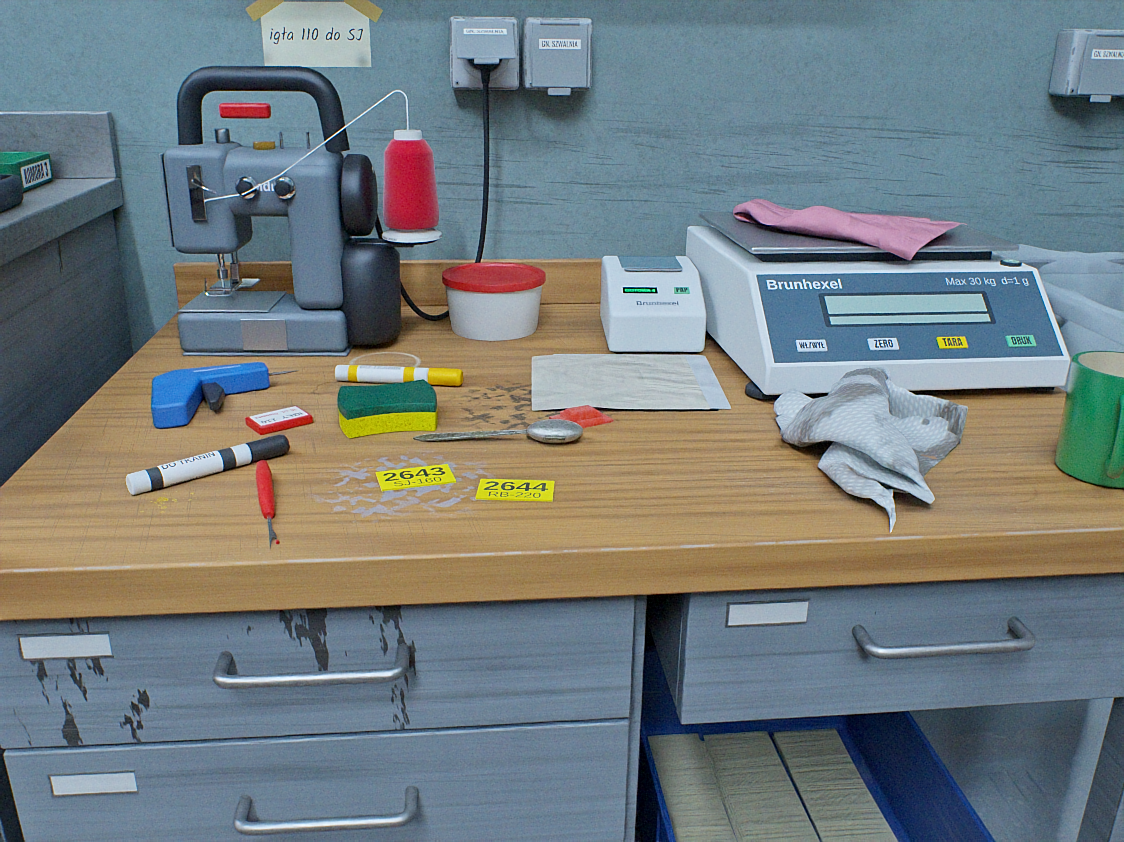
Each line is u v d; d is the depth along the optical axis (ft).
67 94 3.934
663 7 4.047
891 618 2.534
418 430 2.949
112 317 4.035
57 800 2.477
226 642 2.363
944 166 4.402
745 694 2.572
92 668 2.352
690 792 4.138
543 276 3.876
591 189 4.282
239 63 3.960
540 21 3.835
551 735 2.556
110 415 3.042
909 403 2.956
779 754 4.438
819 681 2.582
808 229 3.509
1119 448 2.469
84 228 3.751
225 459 2.634
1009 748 5.464
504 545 2.293
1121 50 4.100
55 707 2.380
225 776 2.501
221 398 3.075
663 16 4.059
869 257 3.480
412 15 3.962
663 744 4.417
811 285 3.294
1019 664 2.630
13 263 3.144
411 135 3.470
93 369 3.813
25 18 3.821
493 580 2.282
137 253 4.184
